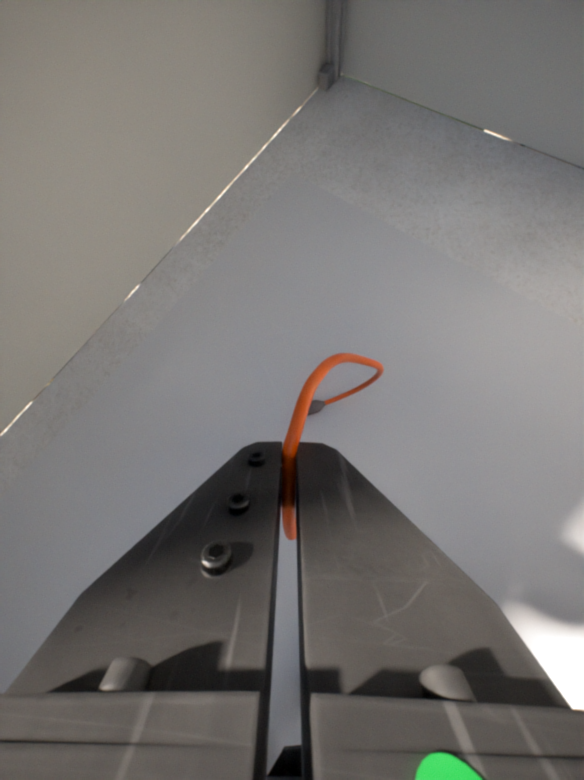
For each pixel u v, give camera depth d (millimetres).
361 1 316
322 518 60
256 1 271
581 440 249
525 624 228
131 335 351
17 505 325
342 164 355
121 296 357
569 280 281
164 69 249
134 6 213
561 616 226
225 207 370
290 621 255
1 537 320
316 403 282
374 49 342
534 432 256
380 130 356
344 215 337
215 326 333
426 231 317
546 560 235
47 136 220
